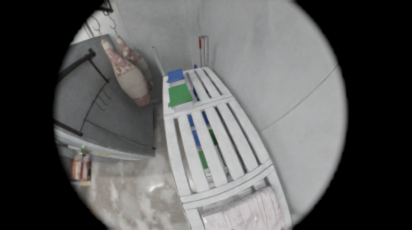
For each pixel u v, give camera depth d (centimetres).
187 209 19.9
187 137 37.0
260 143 32.3
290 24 8.4
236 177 26.0
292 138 21.5
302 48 9.5
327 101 7.5
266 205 14.4
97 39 39.9
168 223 75.3
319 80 8.5
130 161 147.9
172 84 52.4
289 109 21.6
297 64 13.5
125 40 83.0
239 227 11.4
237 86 52.8
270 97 29.8
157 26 88.9
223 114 42.3
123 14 45.7
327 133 7.8
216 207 19.4
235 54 41.2
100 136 52.5
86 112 39.9
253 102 42.4
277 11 8.6
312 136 13.0
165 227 68.5
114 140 71.5
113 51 50.9
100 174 112.8
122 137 81.0
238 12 21.3
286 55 15.7
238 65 43.3
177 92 43.3
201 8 43.2
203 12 44.7
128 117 113.1
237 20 25.2
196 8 49.6
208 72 65.3
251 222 11.7
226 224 13.0
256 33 21.6
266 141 37.8
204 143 35.0
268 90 29.7
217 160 30.7
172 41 122.8
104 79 66.9
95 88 52.8
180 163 30.7
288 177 21.5
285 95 22.0
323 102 8.7
